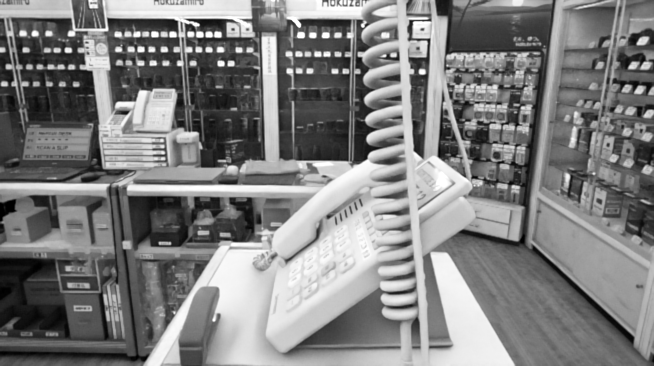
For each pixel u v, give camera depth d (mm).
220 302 543
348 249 458
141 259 2207
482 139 3665
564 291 2957
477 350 454
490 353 449
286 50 3947
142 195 2002
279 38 4216
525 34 3408
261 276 610
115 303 2223
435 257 673
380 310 516
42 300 2541
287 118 4411
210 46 3932
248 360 437
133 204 2113
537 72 3382
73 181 2072
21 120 4473
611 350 2346
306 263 505
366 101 377
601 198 2900
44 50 3942
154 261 2183
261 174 2223
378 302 533
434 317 458
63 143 2318
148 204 2284
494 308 2745
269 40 3810
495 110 3660
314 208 542
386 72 360
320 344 453
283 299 473
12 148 2503
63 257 2092
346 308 425
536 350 2342
